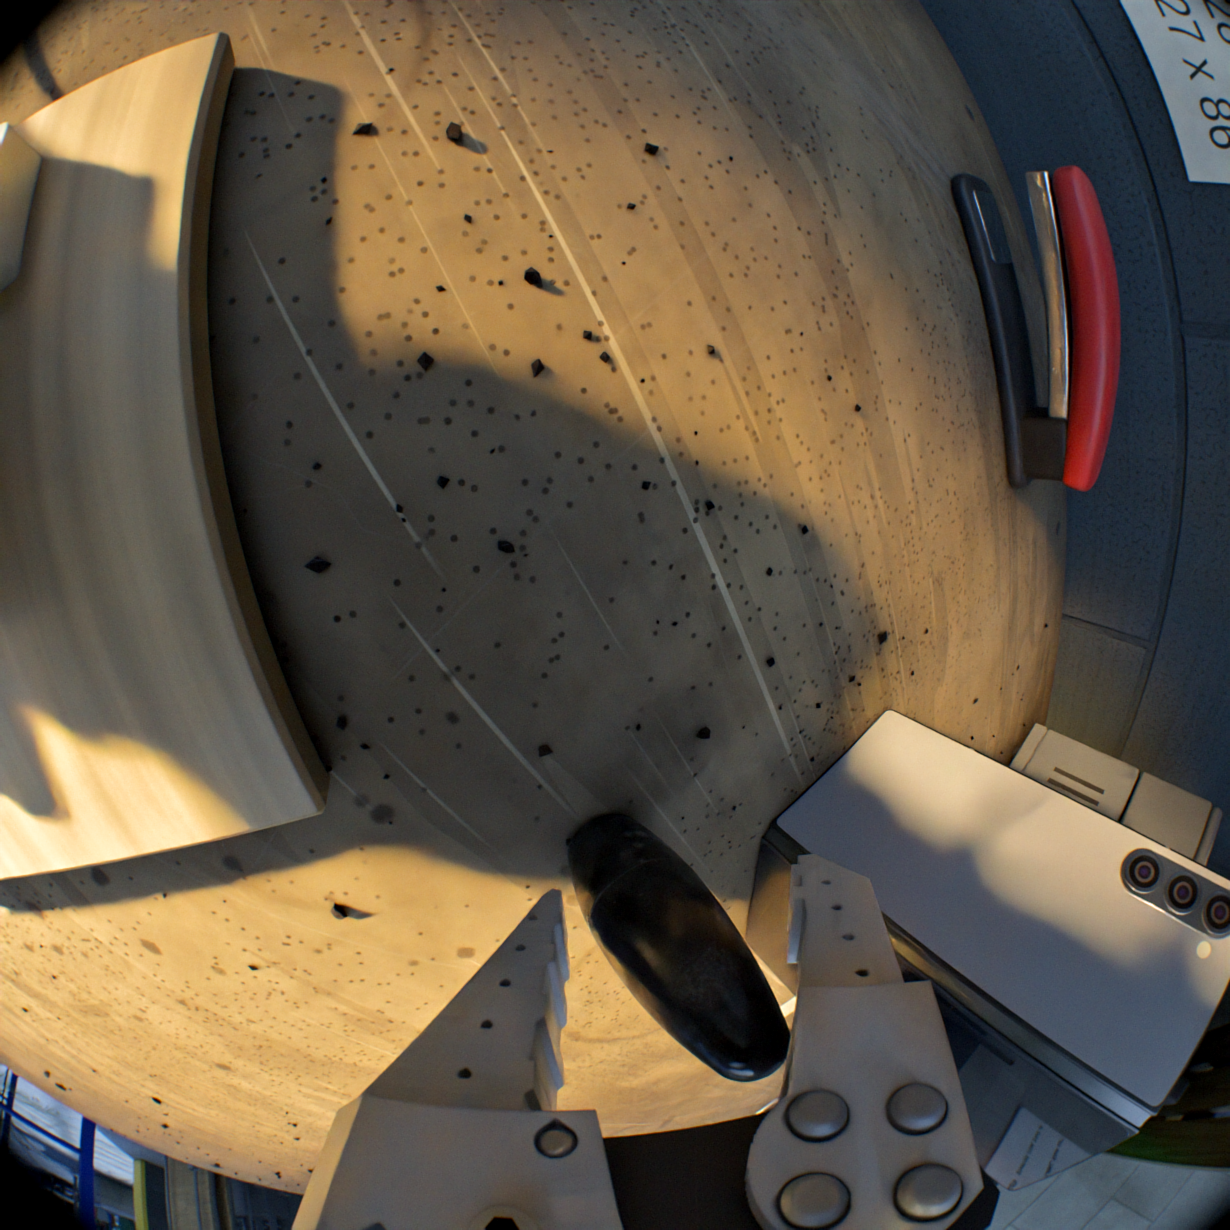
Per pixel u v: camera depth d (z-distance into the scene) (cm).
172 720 5.3
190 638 5.3
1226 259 7.3
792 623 13.0
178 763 5.5
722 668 12.2
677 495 10.3
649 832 10.8
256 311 5.5
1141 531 20.2
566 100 6.5
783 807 15.3
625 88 6.8
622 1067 16.8
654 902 8.3
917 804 13.1
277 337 5.8
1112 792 22.1
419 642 8.4
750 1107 33.6
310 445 6.6
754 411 10.7
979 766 12.9
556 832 11.1
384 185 5.7
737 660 12.4
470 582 8.6
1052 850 9.4
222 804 6.0
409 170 5.8
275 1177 8.5
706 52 7.1
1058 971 6.8
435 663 8.7
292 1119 8.8
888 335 12.3
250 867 7.4
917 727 15.4
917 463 14.3
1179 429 15.0
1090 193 8.3
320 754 7.9
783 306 10.3
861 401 12.3
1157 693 23.1
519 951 6.9
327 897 8.5
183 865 6.6
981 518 17.5
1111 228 12.0
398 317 6.7
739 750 13.4
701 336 9.5
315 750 7.6
